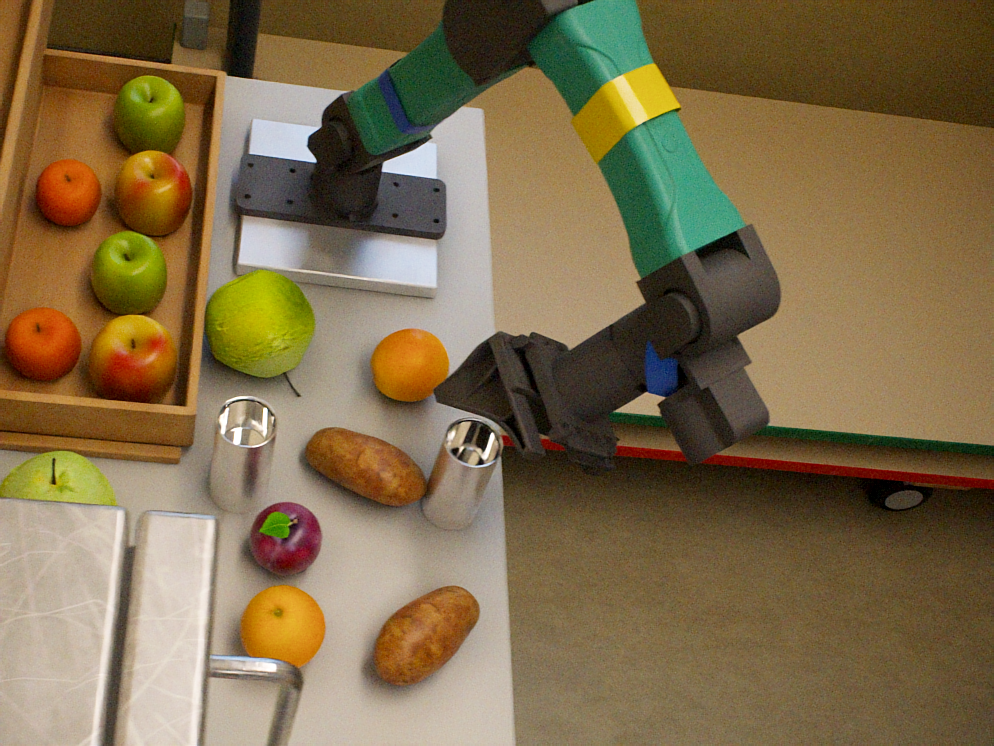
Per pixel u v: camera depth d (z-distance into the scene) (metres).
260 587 1.143
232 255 1.320
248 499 1.159
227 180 1.369
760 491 2.412
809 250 2.288
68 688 0.487
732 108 2.439
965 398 2.179
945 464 2.223
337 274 1.308
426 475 1.230
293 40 2.330
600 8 0.940
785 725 2.181
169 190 1.248
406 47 2.573
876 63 2.620
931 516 2.450
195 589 0.515
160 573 0.516
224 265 1.312
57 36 2.542
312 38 2.553
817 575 2.341
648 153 0.936
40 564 0.510
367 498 1.206
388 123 1.178
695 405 1.001
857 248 2.311
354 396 1.260
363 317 1.310
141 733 0.483
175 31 2.291
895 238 2.340
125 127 1.307
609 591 2.252
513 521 2.289
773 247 2.277
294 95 1.446
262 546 1.115
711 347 0.949
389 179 1.370
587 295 2.150
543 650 2.174
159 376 1.154
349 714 1.099
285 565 1.117
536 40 0.959
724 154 2.373
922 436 2.122
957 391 2.183
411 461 1.184
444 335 1.316
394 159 1.399
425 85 1.112
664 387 1.019
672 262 0.937
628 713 2.144
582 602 2.232
